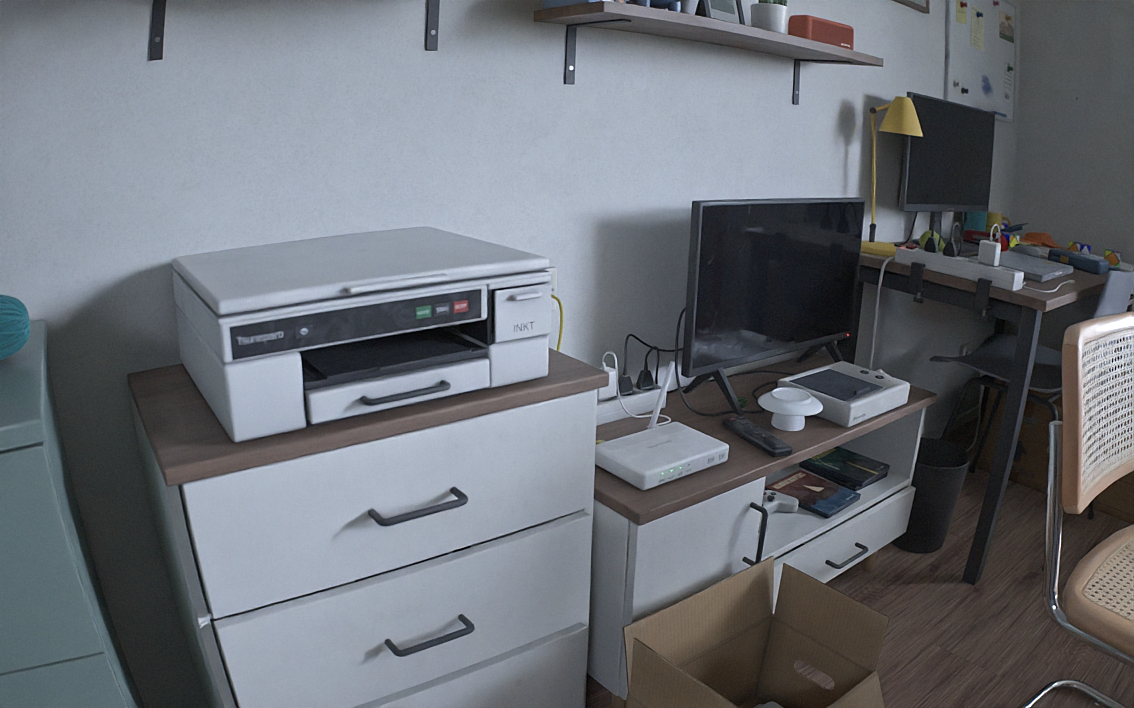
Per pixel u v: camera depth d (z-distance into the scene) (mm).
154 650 1103
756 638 1338
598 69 1362
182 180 973
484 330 948
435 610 985
